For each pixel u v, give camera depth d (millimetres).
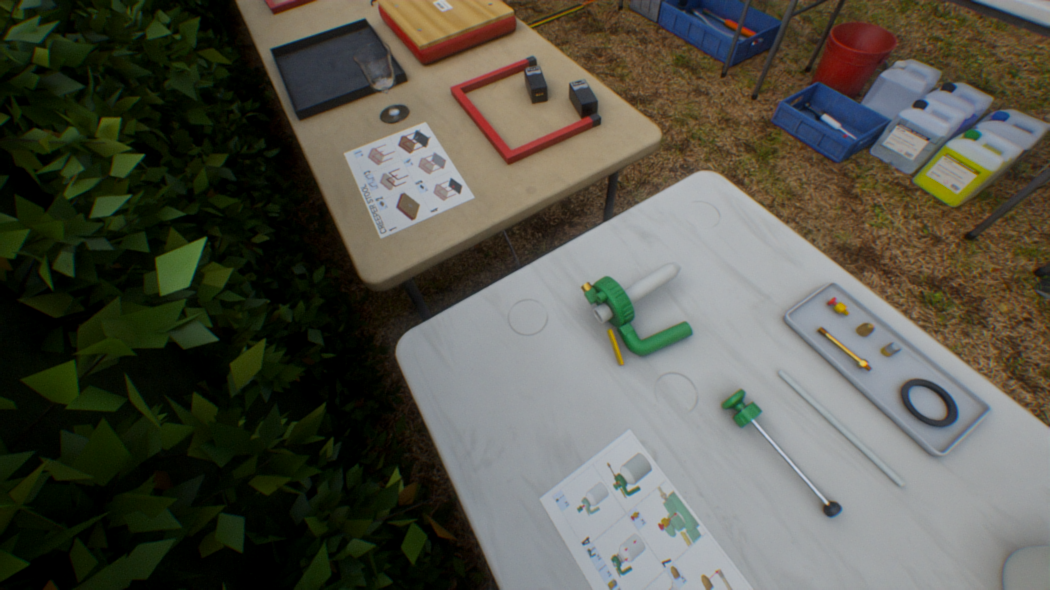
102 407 215
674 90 2275
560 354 697
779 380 649
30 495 264
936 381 630
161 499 293
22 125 499
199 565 456
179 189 678
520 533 561
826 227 1707
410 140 1032
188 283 243
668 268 709
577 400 654
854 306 705
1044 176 1362
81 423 408
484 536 562
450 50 1210
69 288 431
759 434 609
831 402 626
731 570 524
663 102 2224
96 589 281
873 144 1950
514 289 774
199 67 1053
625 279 769
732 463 590
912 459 578
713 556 533
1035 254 1560
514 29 1273
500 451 620
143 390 508
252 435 500
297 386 985
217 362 655
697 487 577
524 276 788
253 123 1894
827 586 509
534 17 2823
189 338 250
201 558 464
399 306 1634
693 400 642
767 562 526
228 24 2885
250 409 726
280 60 1282
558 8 2866
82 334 249
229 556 505
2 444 227
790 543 535
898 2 2618
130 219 487
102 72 637
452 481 603
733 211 840
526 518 570
